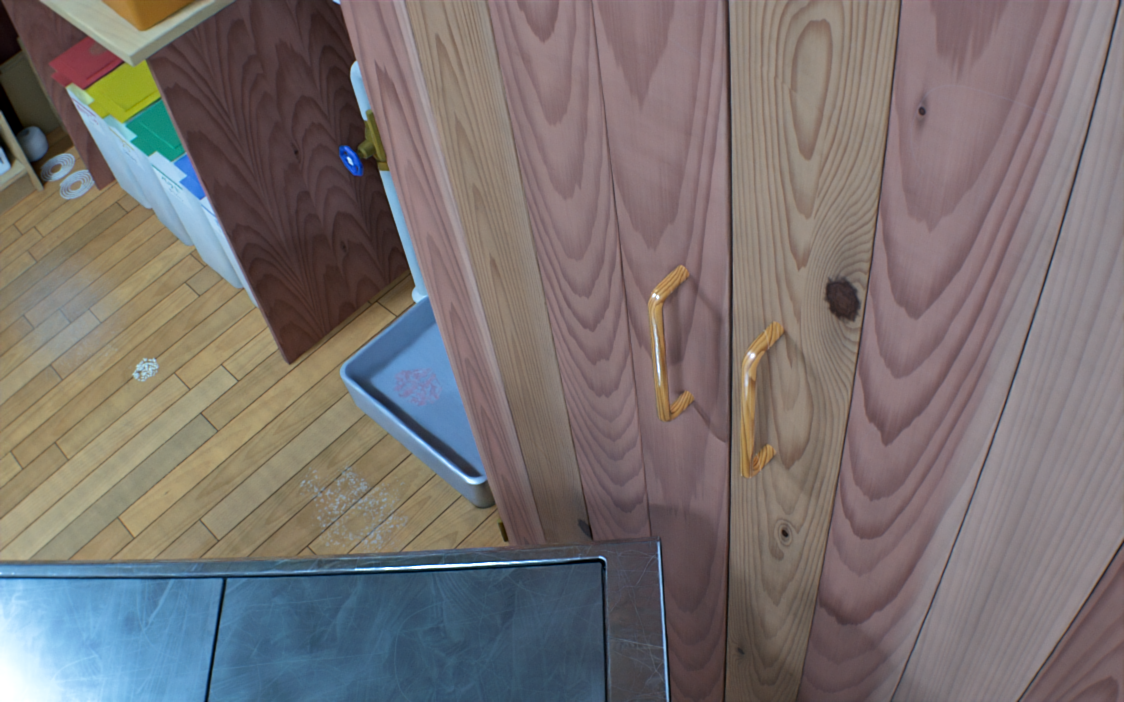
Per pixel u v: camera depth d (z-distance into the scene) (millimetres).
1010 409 642
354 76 1915
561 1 711
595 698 840
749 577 1107
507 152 901
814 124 614
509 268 1047
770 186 681
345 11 947
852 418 781
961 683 915
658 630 870
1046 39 457
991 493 710
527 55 784
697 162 721
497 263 1059
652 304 810
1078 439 610
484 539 1996
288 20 1859
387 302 2404
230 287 2495
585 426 1164
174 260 2581
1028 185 522
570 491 1337
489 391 1315
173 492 2136
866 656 1024
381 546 2009
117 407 2299
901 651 962
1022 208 535
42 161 2938
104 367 2381
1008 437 660
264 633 905
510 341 1164
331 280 2289
